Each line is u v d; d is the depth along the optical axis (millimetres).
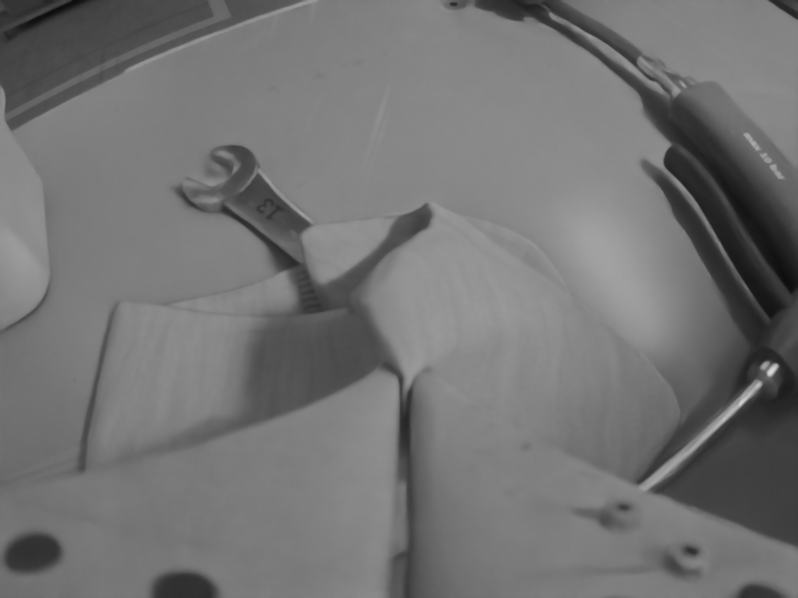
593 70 215
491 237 169
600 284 161
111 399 137
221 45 241
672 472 121
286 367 136
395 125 200
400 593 120
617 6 246
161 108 218
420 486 54
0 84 1741
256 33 243
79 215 189
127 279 172
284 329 141
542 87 209
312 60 227
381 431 65
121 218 186
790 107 204
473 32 232
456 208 178
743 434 133
